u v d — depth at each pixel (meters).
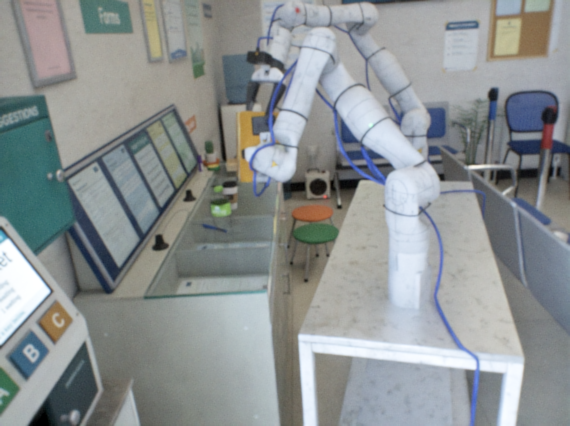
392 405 1.617
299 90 1.135
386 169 4.785
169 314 1.359
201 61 3.446
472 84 4.472
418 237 1.059
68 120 1.406
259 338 1.385
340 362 2.336
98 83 1.634
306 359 1.076
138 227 1.666
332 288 1.235
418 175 1.023
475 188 2.437
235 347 1.398
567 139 4.556
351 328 1.065
